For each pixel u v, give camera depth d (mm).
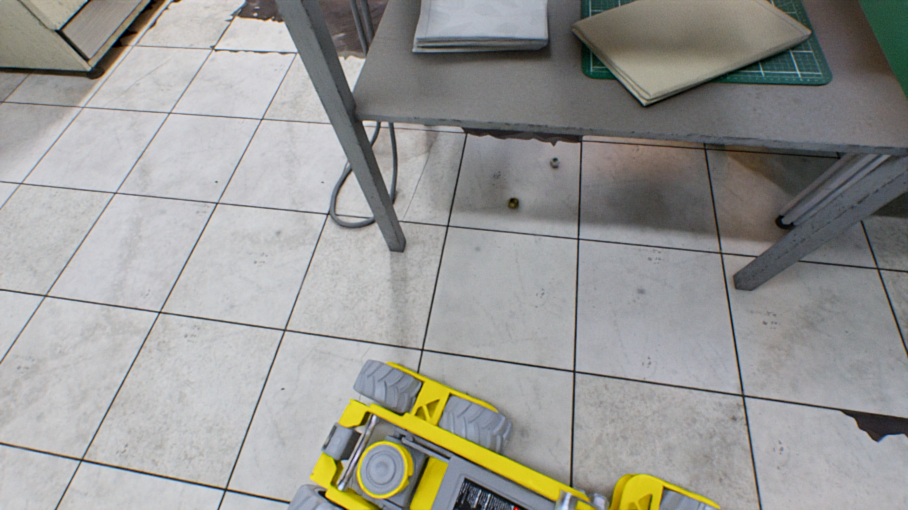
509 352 834
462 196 1028
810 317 824
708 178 1002
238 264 980
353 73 1284
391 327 877
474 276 920
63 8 1194
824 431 727
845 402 747
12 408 852
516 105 582
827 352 790
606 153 1061
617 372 800
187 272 979
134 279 980
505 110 579
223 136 1192
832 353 788
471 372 820
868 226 910
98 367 881
